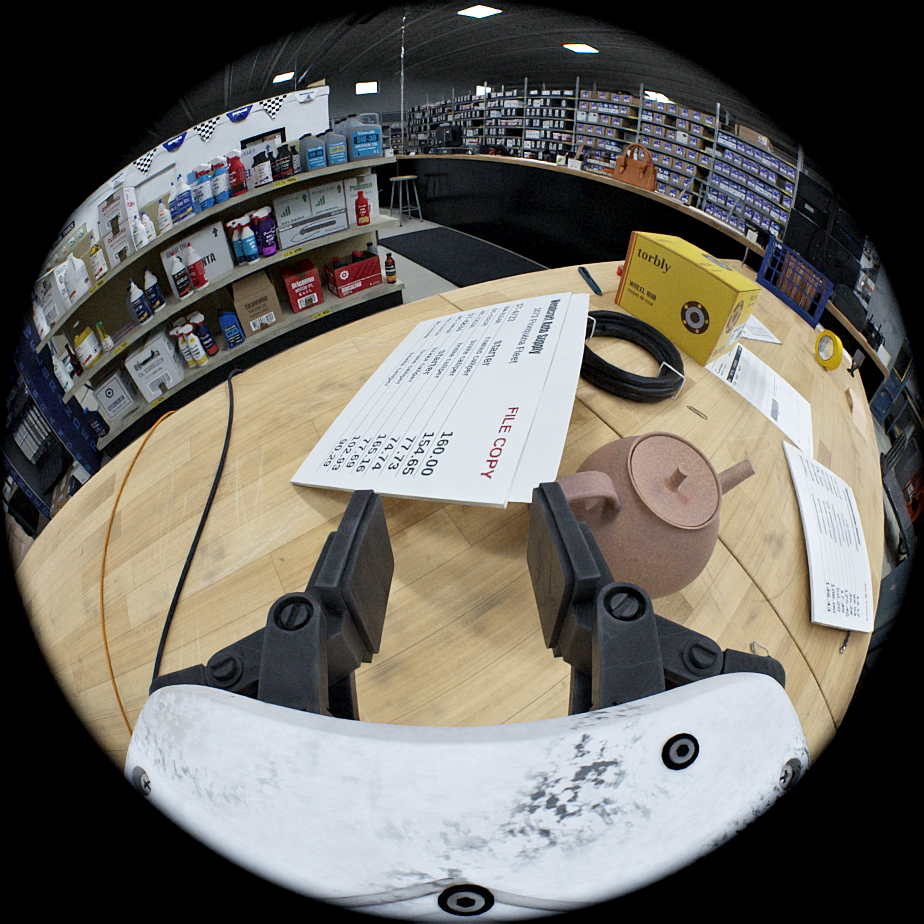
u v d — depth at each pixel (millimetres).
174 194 768
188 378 1409
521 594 234
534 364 253
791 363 489
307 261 1686
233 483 285
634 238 407
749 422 352
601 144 2952
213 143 1776
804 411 384
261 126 2025
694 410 357
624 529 172
